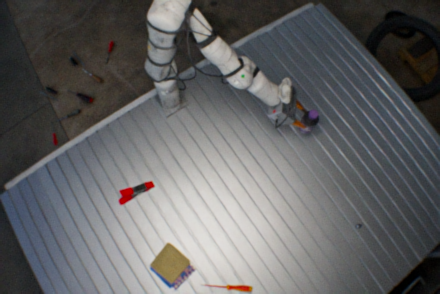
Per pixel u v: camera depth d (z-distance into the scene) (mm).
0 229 2018
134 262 1294
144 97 1524
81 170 1410
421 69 2311
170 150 1442
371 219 1354
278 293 1262
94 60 2421
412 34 2524
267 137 1465
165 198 1377
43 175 1400
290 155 1440
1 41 2496
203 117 1491
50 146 2206
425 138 1472
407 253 1307
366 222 1350
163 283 1271
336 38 1638
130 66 2404
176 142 1454
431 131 1484
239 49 1606
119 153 1436
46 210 1352
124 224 1341
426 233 1332
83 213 1353
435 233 1331
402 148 1455
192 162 1439
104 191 1383
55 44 2473
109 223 1342
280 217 1369
